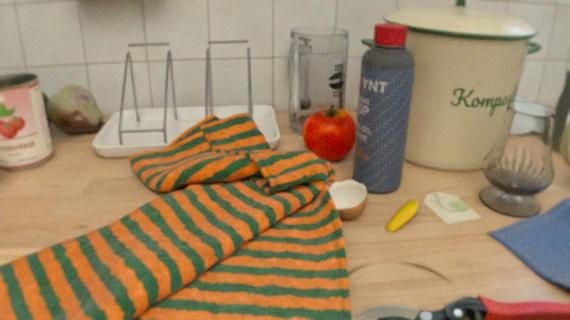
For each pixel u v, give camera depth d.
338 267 0.359
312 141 0.543
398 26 0.428
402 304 0.329
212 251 0.356
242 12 0.668
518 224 0.424
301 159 0.476
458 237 0.409
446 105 0.498
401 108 0.443
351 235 0.413
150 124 0.664
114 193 0.480
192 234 0.387
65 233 0.407
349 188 0.454
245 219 0.401
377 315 0.305
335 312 0.316
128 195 0.477
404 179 0.518
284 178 0.446
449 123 0.506
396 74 0.426
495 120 0.507
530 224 0.423
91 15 0.643
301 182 0.455
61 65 0.668
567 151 0.465
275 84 0.721
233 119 0.568
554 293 0.334
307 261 0.371
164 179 0.466
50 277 0.341
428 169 0.542
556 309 0.299
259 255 0.377
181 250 0.355
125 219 0.415
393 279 0.356
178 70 0.694
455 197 0.477
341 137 0.534
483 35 0.447
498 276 0.356
